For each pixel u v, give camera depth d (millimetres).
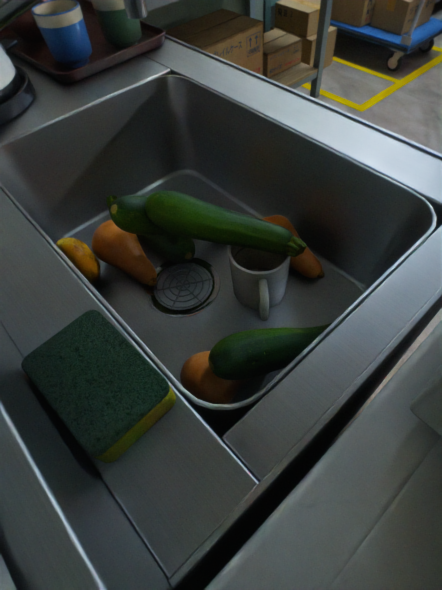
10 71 497
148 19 1710
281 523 175
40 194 536
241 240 432
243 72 550
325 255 545
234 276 465
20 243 362
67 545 141
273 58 1797
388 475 185
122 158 596
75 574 135
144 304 518
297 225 553
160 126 610
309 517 176
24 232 371
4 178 477
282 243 423
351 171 423
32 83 561
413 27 1933
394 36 2070
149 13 1697
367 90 2062
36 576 135
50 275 336
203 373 385
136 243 531
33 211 531
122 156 594
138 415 227
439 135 1784
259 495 224
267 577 164
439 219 381
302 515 177
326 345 283
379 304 303
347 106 1972
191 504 225
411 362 220
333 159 432
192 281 538
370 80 2128
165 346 479
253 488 229
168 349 476
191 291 528
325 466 189
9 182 485
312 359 277
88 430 222
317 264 509
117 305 519
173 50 607
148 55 600
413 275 318
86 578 134
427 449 192
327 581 162
